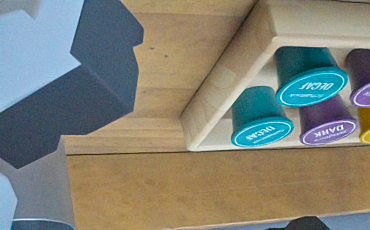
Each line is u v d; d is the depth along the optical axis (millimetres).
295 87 330
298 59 327
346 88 420
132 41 62
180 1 298
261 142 403
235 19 323
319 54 327
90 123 58
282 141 440
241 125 378
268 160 526
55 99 56
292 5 308
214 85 366
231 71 342
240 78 331
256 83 384
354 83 358
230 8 312
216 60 362
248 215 491
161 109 413
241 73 329
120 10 63
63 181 307
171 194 473
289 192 518
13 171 285
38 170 293
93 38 56
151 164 480
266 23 300
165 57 347
